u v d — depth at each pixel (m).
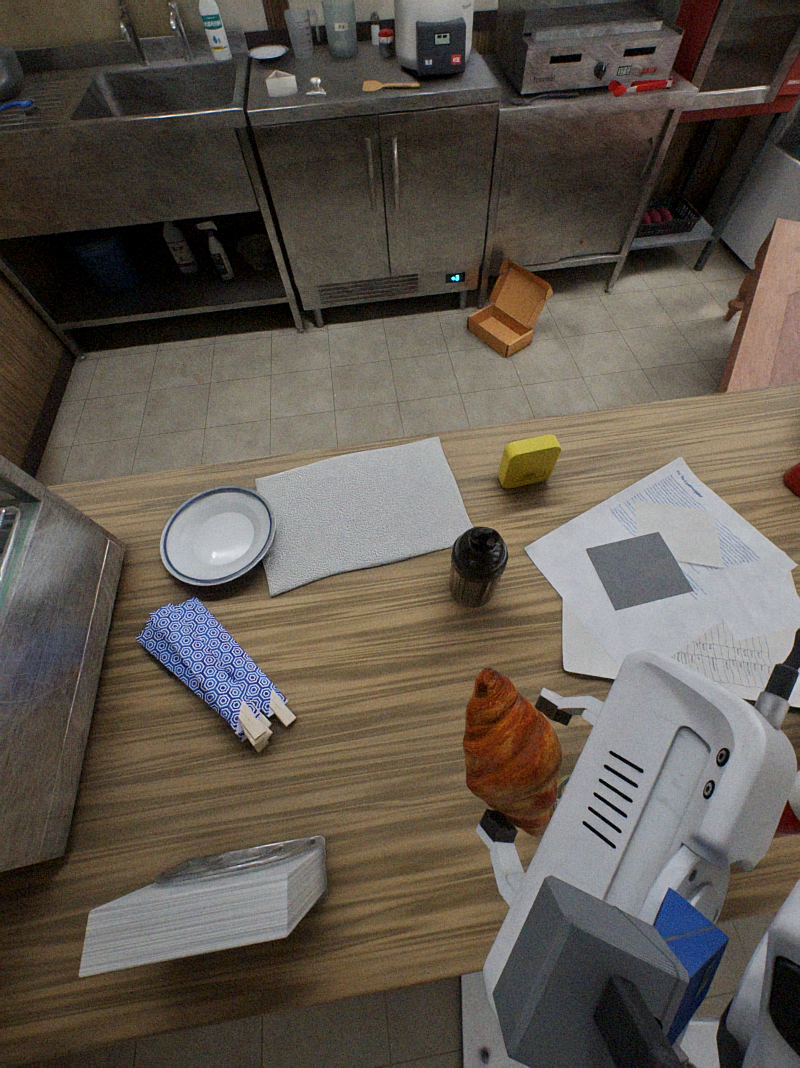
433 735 0.473
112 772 0.464
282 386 2.036
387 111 1.490
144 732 0.483
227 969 0.385
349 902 0.406
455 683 0.499
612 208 1.961
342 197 1.689
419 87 1.482
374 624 0.536
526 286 2.034
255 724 0.458
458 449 0.667
